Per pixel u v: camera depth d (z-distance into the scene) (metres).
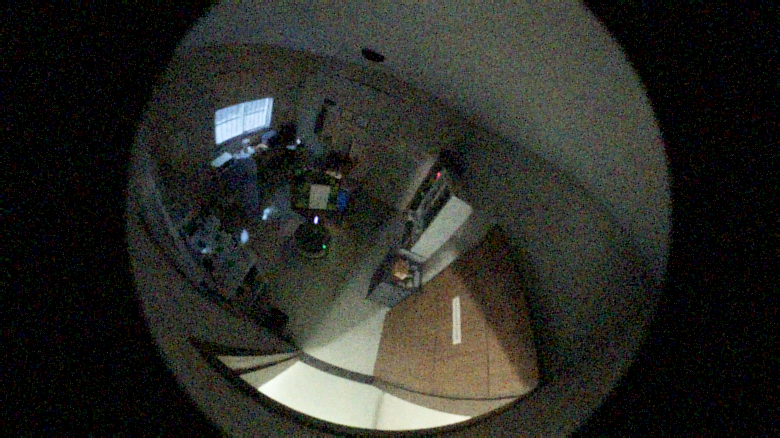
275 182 2.817
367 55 0.909
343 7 0.255
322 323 1.661
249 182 1.652
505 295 0.661
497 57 0.284
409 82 2.100
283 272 1.840
